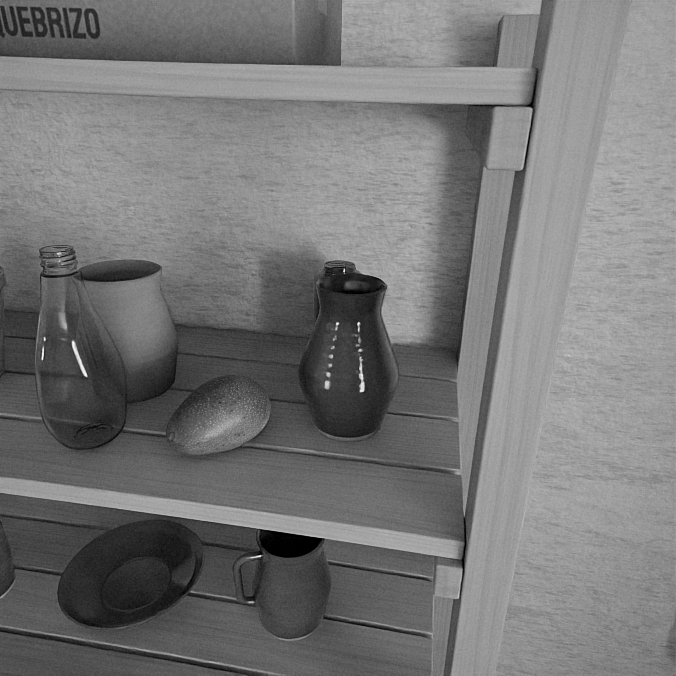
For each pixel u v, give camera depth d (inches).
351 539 16.83
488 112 12.29
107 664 25.79
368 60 24.41
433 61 23.97
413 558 31.87
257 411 19.28
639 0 21.94
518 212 11.93
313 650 26.52
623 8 10.18
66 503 35.64
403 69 11.47
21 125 28.52
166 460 19.42
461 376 27.21
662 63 22.60
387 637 27.23
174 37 15.07
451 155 25.33
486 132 12.28
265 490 18.03
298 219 27.82
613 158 24.22
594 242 25.73
